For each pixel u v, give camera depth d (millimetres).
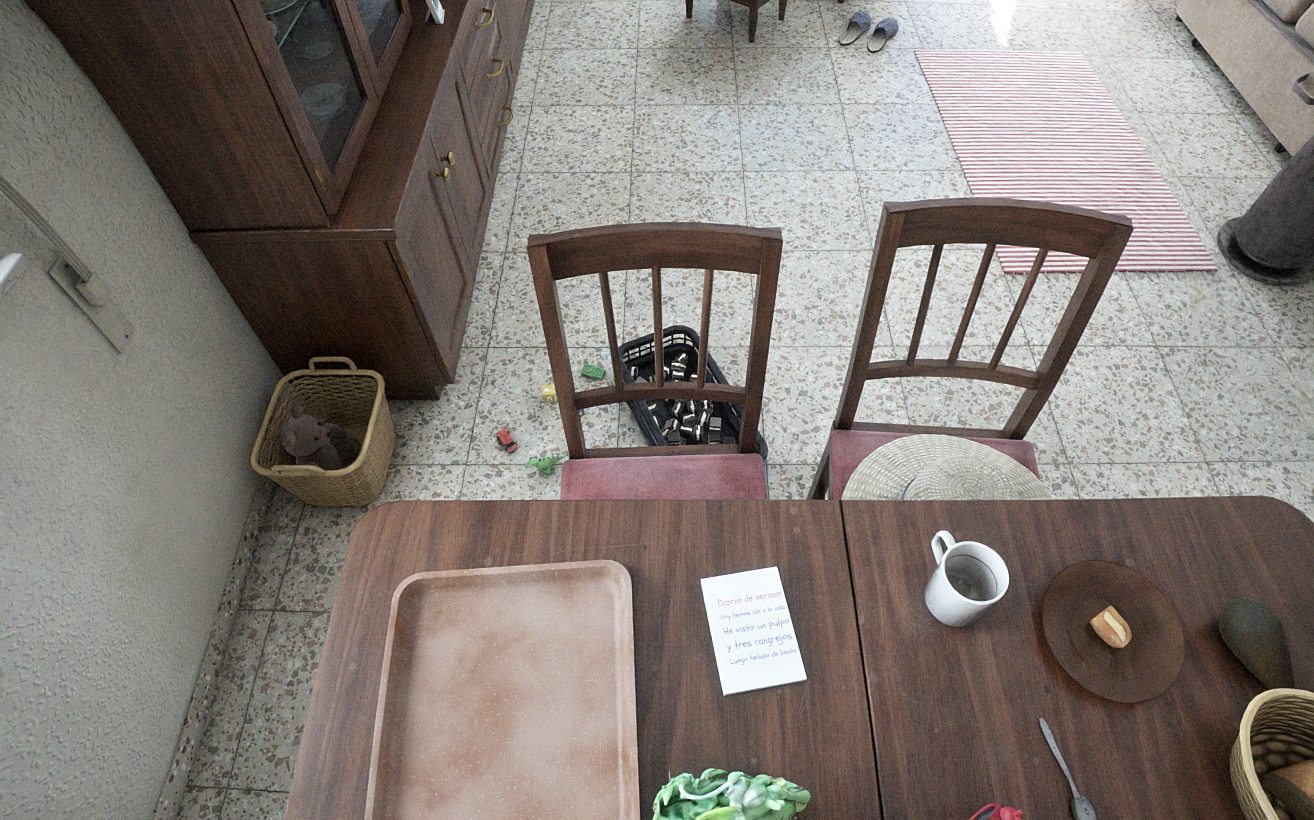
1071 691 931
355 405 2015
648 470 1455
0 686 1160
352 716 929
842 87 2987
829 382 2155
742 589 1007
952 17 3303
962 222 1193
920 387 2140
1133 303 2314
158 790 1487
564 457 1988
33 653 1205
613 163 2735
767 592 1005
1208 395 2109
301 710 1656
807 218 2552
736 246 1158
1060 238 1195
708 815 713
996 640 972
